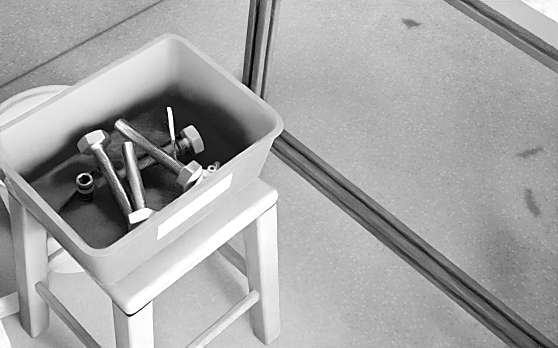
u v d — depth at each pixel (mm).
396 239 1299
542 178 1703
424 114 1786
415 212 1609
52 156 1001
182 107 1107
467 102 1825
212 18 1914
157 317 1402
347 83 1823
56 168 1016
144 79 1053
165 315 1406
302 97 1779
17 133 932
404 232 1311
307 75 1825
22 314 1312
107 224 973
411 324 1447
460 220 1608
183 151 1003
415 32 1961
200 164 1047
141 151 1051
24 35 1810
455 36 1968
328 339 1410
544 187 1688
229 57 1835
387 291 1485
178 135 1067
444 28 1982
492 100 1838
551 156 1747
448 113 1796
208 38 1868
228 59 1831
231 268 1481
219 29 1892
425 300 1482
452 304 1482
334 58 1871
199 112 1091
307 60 1857
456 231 1590
